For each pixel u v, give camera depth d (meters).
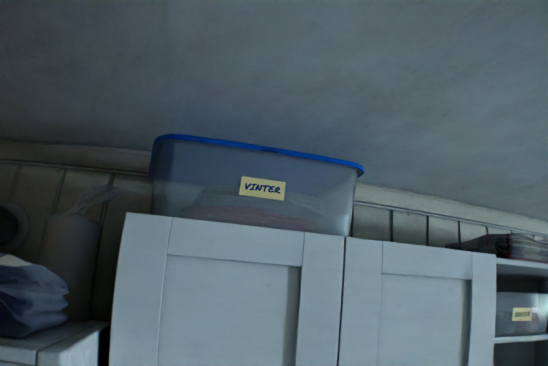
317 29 0.456
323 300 0.681
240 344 0.626
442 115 0.676
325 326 0.673
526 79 0.518
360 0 0.390
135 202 0.910
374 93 0.621
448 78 0.551
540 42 0.418
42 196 0.830
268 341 0.643
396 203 1.147
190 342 0.600
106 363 0.704
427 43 0.467
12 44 0.426
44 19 0.384
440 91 0.593
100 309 0.836
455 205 1.201
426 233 1.184
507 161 0.855
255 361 0.629
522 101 0.586
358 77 0.574
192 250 0.622
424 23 0.423
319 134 0.796
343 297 0.695
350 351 0.679
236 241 0.650
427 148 0.830
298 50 0.508
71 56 0.488
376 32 0.454
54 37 0.431
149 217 0.608
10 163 0.809
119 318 0.562
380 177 1.035
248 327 0.636
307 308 0.668
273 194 0.713
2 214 0.693
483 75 0.528
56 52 0.471
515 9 0.362
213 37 0.475
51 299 0.460
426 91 0.598
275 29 0.458
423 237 1.172
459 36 0.441
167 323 0.594
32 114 0.669
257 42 0.489
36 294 0.401
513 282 1.249
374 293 0.717
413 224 1.169
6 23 0.371
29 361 0.260
